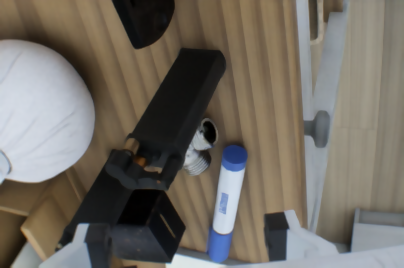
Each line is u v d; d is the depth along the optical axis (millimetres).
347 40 1198
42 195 369
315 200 597
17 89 266
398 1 1095
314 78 1297
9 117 264
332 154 1449
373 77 1242
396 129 1325
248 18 265
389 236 1435
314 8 902
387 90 1254
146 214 365
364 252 177
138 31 234
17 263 370
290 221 214
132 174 218
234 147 328
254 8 261
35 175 289
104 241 205
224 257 396
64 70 289
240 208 372
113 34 299
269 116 305
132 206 378
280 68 280
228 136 326
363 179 1479
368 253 176
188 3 270
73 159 300
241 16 266
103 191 338
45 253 362
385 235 1441
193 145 309
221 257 394
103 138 366
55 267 184
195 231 410
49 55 288
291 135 310
